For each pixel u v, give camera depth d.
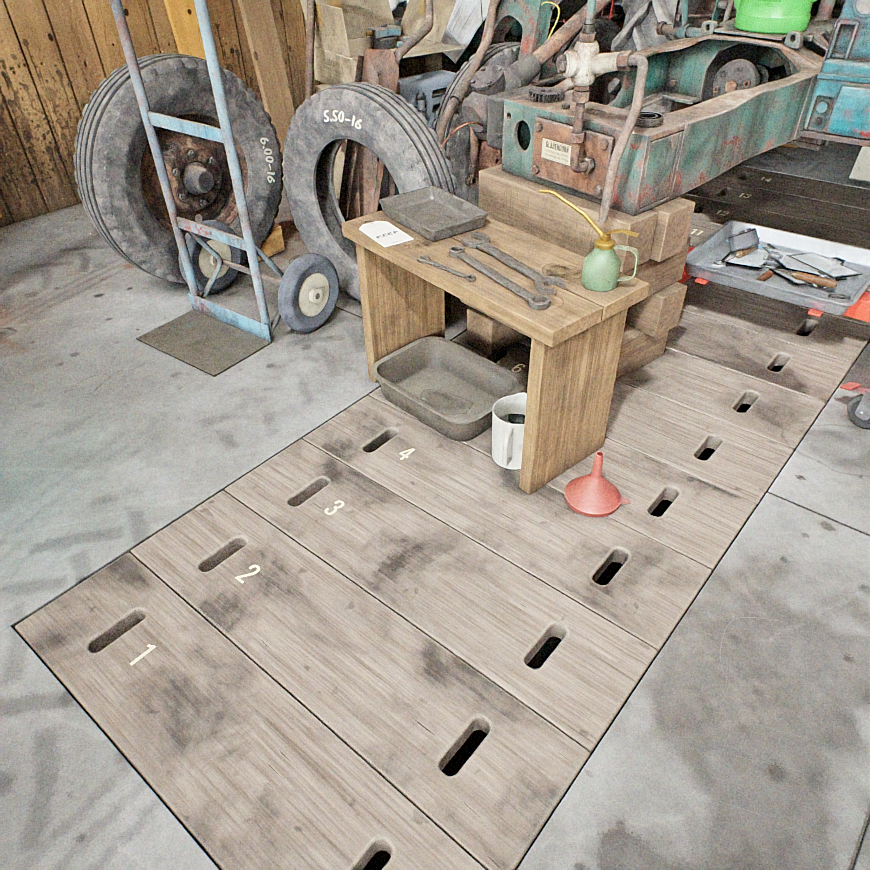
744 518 1.561
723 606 1.375
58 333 2.259
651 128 1.569
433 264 1.537
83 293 2.475
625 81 2.102
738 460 1.713
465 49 2.988
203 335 2.222
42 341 2.221
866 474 1.663
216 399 1.957
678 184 1.696
